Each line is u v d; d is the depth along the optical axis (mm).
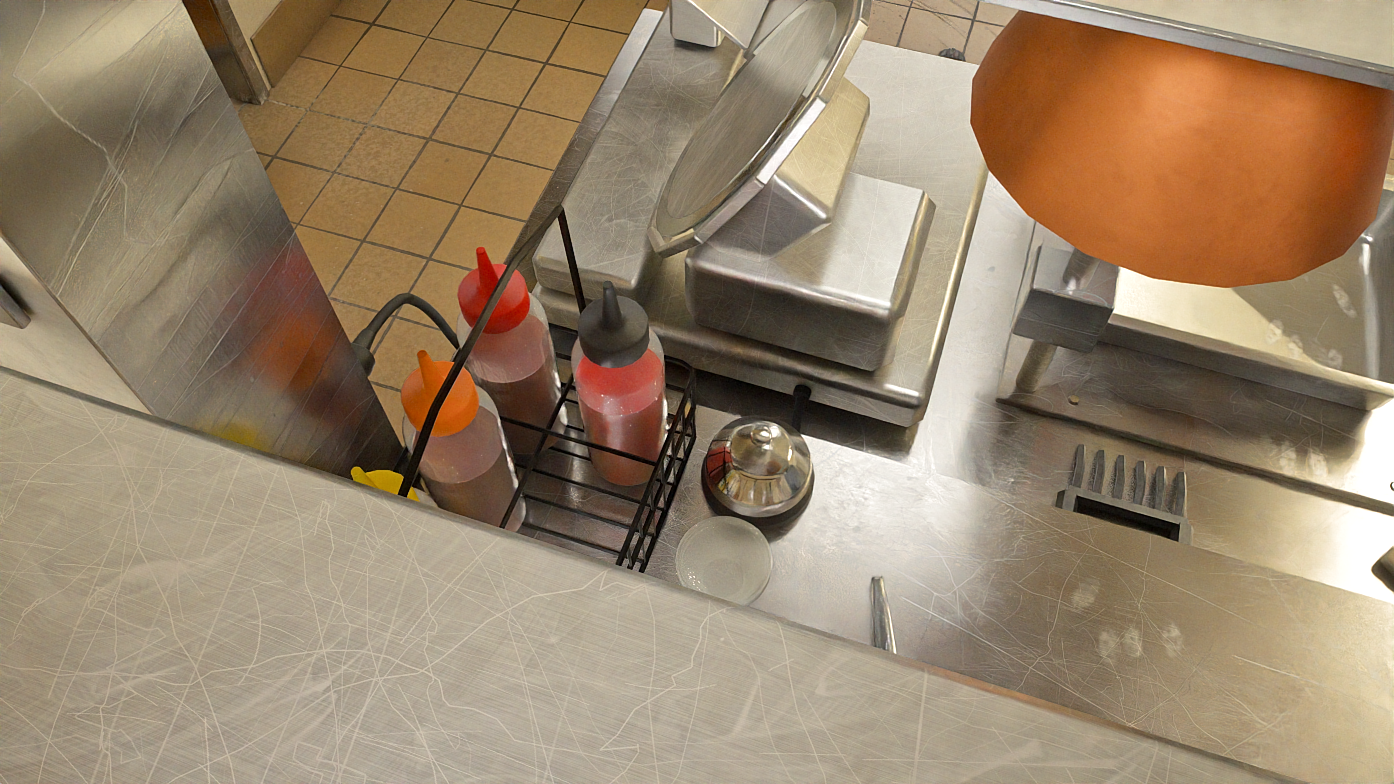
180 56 439
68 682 255
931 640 748
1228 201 377
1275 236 386
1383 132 380
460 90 2558
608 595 265
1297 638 744
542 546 274
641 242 973
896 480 814
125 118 419
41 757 246
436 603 265
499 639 260
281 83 2582
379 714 251
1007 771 242
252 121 2516
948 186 1060
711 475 783
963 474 973
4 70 360
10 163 373
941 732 246
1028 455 983
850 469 819
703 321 953
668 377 1033
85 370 472
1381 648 739
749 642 258
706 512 802
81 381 487
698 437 836
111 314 442
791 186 814
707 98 1069
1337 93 353
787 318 907
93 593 267
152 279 460
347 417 662
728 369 985
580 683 254
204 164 472
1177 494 946
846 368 950
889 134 1098
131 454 288
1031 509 799
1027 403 1000
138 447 289
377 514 278
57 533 276
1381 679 727
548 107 2523
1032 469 975
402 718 250
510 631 261
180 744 247
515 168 2422
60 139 391
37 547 274
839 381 951
